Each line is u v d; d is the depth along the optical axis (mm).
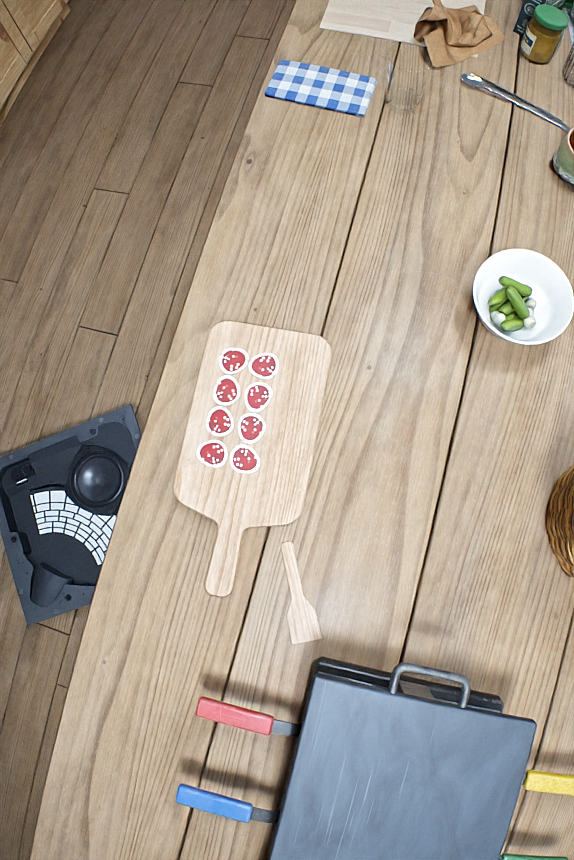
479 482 630
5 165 1650
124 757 598
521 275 645
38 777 1294
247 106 1620
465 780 470
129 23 1736
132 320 1508
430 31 740
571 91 723
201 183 1576
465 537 620
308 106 742
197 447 642
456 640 599
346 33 766
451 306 672
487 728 478
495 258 618
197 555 637
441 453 640
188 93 1647
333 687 495
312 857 465
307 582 623
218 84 1646
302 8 783
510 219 689
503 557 612
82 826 585
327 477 643
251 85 1642
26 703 1333
